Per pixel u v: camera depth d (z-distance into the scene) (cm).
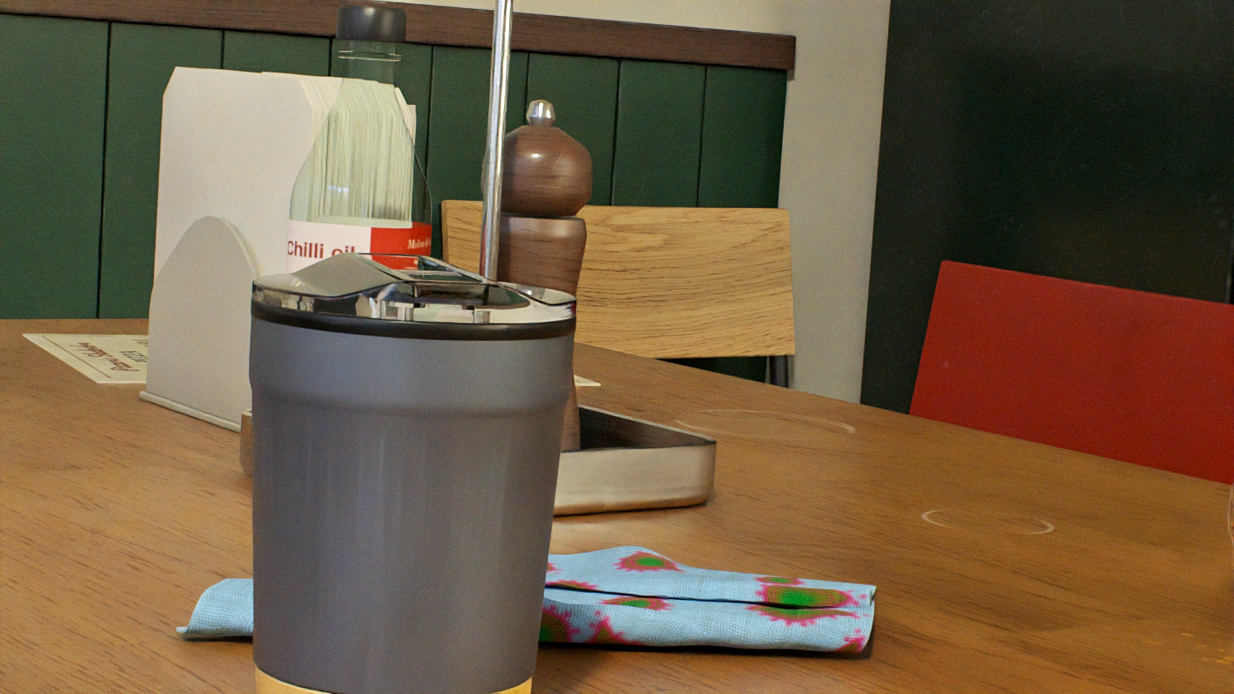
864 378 281.1
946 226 269.2
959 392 185.9
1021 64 259.2
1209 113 237.4
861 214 280.3
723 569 86.8
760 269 260.2
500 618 59.7
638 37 256.3
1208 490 113.1
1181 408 167.2
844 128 277.2
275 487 59.4
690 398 135.1
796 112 272.8
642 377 143.6
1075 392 176.5
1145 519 103.7
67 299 224.0
